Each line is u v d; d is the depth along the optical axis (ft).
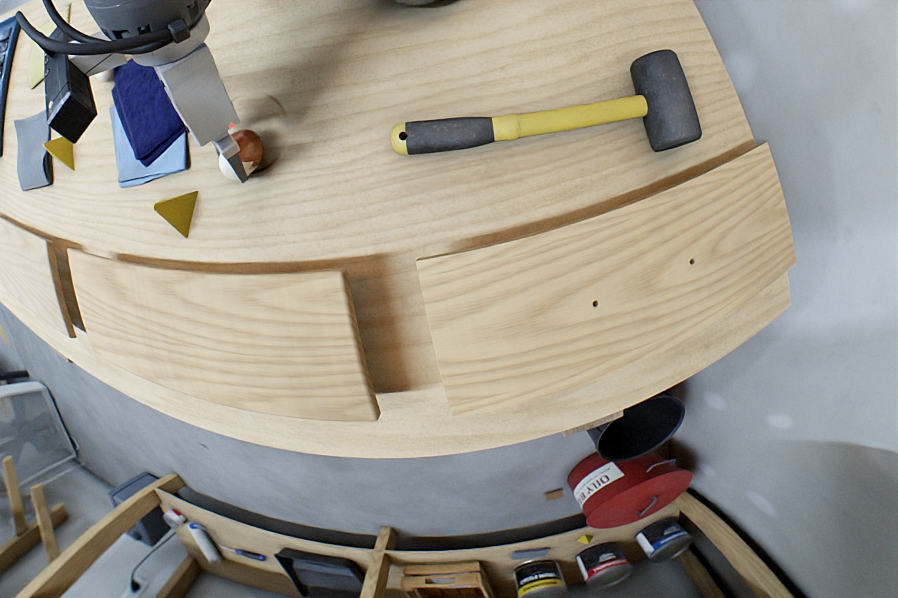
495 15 1.449
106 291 0.666
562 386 0.648
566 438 1.932
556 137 1.214
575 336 0.723
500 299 0.785
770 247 0.776
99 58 0.623
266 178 1.132
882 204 0.667
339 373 0.668
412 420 0.731
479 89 1.303
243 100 1.268
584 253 0.837
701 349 0.788
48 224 0.882
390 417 0.734
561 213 1.088
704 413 1.365
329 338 0.720
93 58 0.610
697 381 1.673
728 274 0.759
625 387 0.758
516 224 1.075
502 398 0.639
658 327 0.710
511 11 1.458
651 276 0.790
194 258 0.965
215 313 0.717
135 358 0.551
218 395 0.564
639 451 1.278
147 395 0.563
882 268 0.498
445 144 1.130
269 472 1.393
